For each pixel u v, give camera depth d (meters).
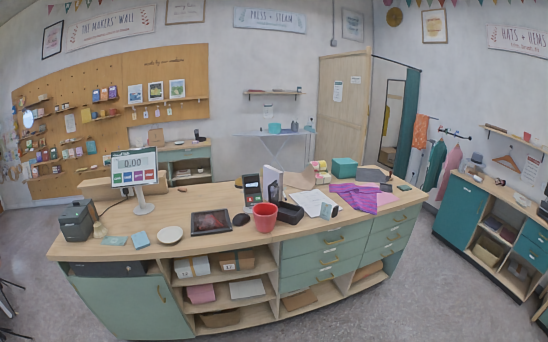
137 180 0.897
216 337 1.164
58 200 2.419
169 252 0.745
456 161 1.991
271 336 1.203
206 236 0.850
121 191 1.071
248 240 0.841
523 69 0.943
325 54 3.045
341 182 1.373
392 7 2.503
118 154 0.887
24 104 1.609
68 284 1.222
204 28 2.387
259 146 3.303
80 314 1.004
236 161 3.276
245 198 0.972
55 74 1.745
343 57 2.495
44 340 0.582
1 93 1.255
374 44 3.180
